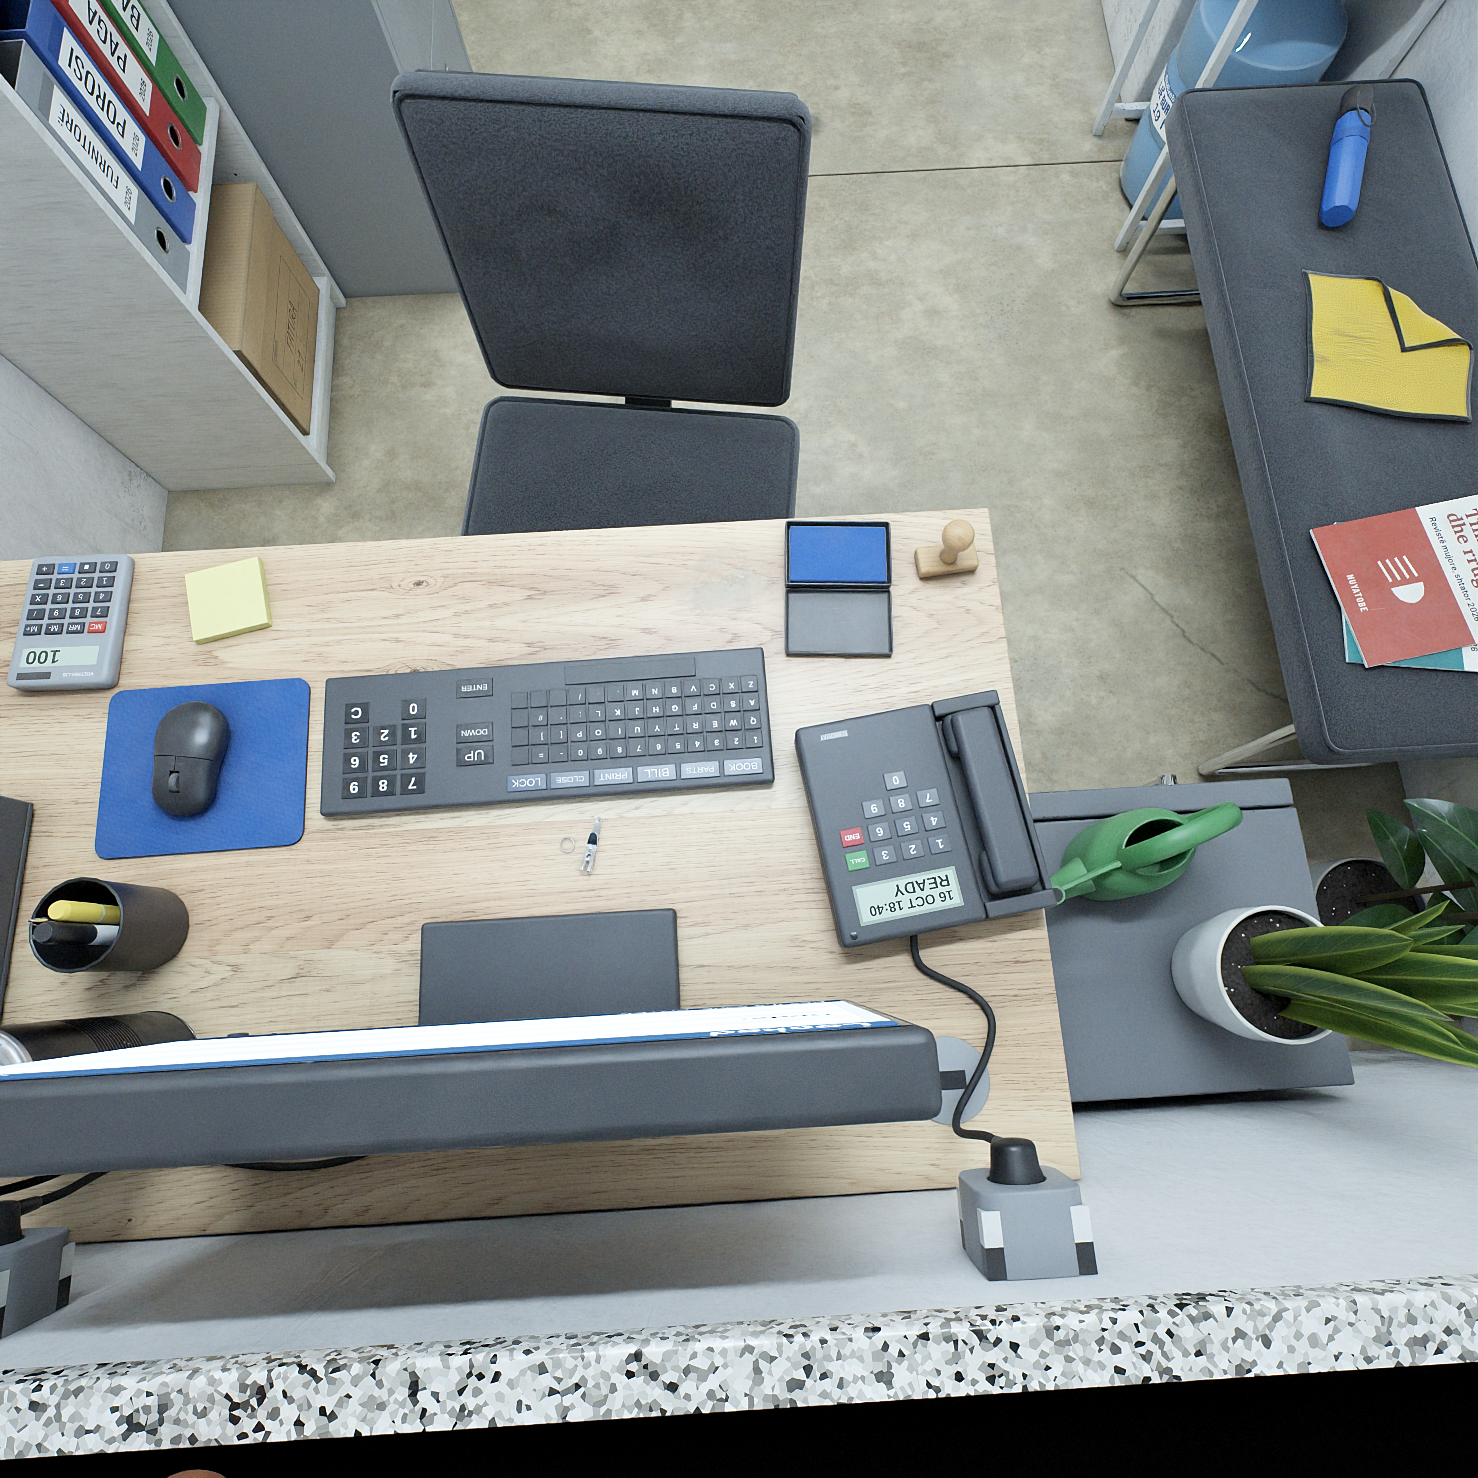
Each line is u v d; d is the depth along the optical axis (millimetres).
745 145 897
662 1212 769
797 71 2020
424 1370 426
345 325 1856
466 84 875
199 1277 668
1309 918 981
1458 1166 764
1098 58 2028
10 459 1373
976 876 820
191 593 912
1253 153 1424
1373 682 1207
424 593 922
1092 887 1055
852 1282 578
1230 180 1413
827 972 828
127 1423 420
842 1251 640
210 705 867
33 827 863
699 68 2023
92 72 1141
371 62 1397
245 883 849
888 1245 647
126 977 828
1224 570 1717
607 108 880
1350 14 1636
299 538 1737
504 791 855
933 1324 433
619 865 853
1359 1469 415
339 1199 782
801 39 2043
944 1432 419
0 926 818
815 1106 408
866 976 827
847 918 799
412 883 849
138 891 789
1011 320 1857
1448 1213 643
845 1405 422
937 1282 569
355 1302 596
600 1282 606
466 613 917
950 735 833
